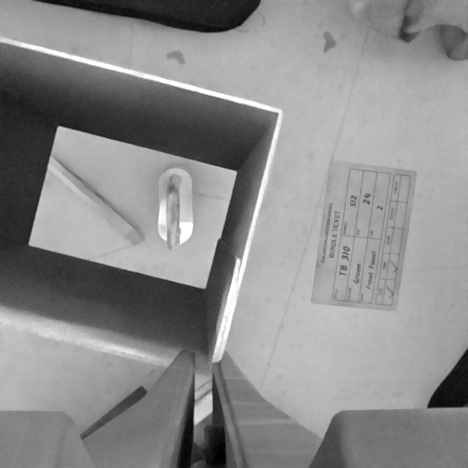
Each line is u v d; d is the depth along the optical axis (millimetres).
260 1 427
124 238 463
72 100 189
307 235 472
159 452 80
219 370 124
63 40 443
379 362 488
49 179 454
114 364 475
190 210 404
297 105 459
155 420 93
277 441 85
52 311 152
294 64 455
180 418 96
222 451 97
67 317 150
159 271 468
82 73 141
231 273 139
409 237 477
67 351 471
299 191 467
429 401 487
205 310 221
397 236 476
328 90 459
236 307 475
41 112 245
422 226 477
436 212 476
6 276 186
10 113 218
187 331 172
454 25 388
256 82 455
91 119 227
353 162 467
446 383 489
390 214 473
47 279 200
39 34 441
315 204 469
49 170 454
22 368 470
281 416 95
